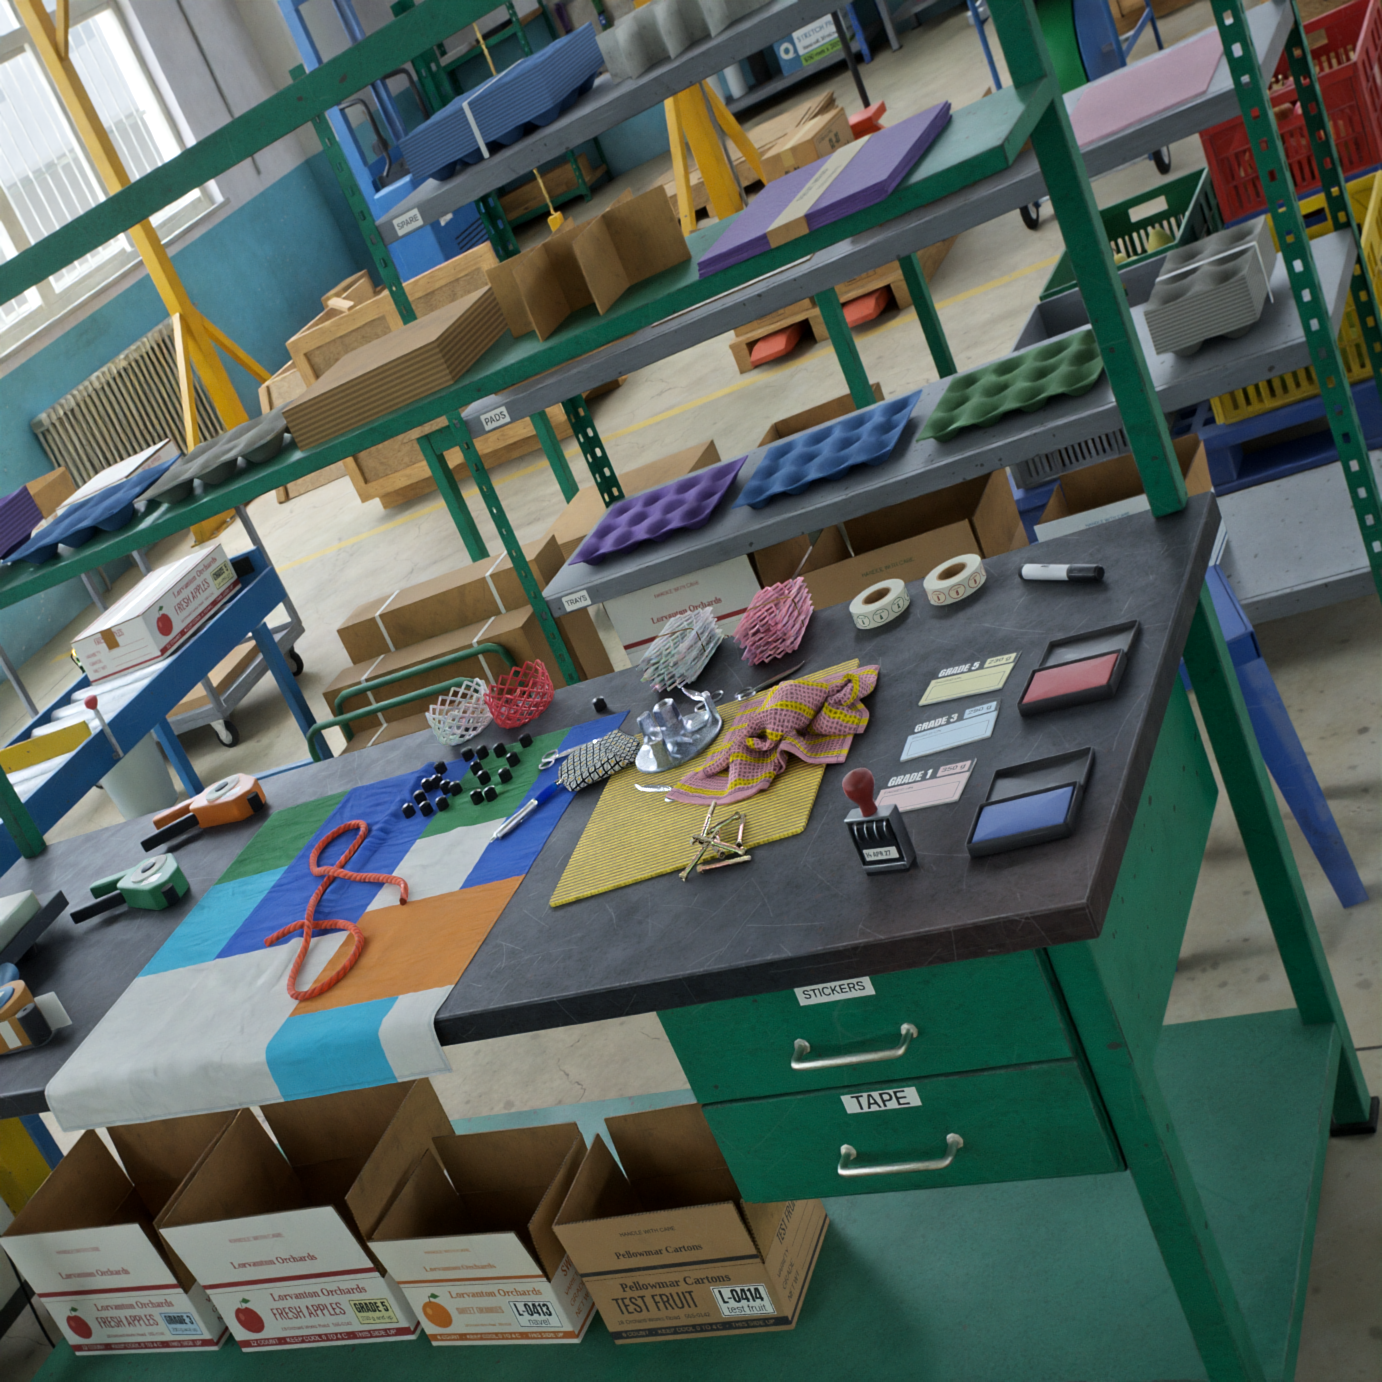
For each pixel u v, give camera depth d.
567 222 2.450
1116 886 2.033
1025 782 1.956
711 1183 2.766
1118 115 3.341
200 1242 3.090
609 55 3.800
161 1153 3.588
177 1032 2.586
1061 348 3.829
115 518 2.874
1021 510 4.623
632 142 13.775
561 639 4.342
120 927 3.071
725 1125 2.136
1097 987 1.823
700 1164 2.757
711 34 3.579
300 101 2.570
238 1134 3.323
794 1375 2.488
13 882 3.607
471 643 4.716
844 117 7.651
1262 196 4.614
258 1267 3.070
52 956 3.129
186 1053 2.510
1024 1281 2.412
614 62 3.803
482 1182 3.011
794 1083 2.054
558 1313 2.762
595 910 2.234
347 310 8.220
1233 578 3.669
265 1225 2.986
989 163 1.970
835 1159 2.085
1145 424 2.260
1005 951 1.801
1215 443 4.326
